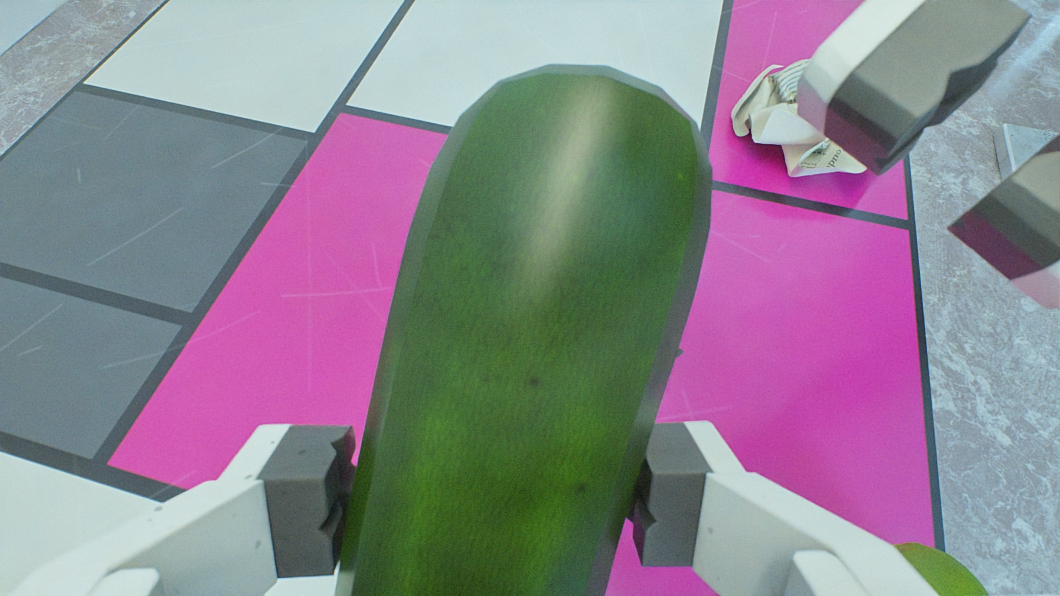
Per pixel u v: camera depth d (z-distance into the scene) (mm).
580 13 567
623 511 82
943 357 376
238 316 385
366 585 75
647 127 68
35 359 367
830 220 433
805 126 419
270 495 78
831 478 333
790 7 576
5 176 447
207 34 543
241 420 347
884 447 343
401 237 421
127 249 412
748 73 522
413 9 568
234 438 341
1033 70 530
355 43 539
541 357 68
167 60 523
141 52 528
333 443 87
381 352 82
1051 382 367
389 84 509
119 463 333
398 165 458
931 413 354
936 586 256
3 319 382
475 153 70
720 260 413
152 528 66
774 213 436
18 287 395
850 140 72
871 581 62
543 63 526
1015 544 316
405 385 74
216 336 377
